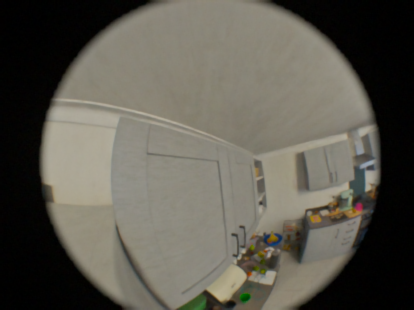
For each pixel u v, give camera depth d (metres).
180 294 0.126
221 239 0.375
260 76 0.285
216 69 0.265
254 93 0.392
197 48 0.173
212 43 0.159
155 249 0.166
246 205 0.641
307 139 1.123
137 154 0.201
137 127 0.207
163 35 0.102
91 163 0.243
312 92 0.279
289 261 0.851
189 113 0.528
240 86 0.353
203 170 0.384
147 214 0.187
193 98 0.414
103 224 0.108
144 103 0.365
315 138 1.068
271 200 1.783
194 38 0.136
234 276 0.441
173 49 0.161
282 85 0.308
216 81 0.325
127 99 0.298
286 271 0.658
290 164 1.590
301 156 1.434
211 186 0.400
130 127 0.191
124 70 0.162
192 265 0.228
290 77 0.247
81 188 0.179
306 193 1.298
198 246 0.277
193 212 0.304
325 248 0.432
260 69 0.249
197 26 0.095
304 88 0.278
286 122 0.666
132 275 0.061
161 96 0.357
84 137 0.211
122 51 0.091
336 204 0.705
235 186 0.536
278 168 1.757
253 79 0.306
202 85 0.341
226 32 0.118
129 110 0.360
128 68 0.164
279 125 0.727
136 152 0.199
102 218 0.133
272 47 0.139
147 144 0.226
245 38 0.131
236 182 0.554
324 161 0.934
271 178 1.841
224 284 0.362
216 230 0.365
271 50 0.153
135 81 0.231
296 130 0.816
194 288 0.173
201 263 0.257
